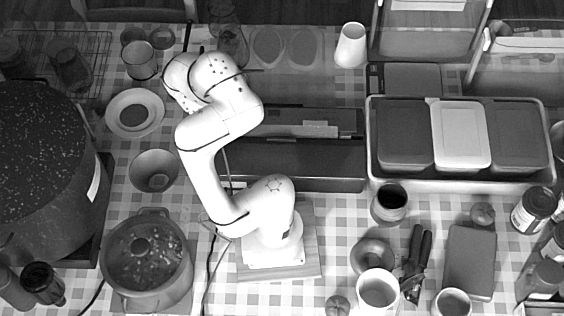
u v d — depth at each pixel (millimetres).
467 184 1543
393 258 1512
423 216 1594
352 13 2897
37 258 1443
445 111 1607
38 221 1323
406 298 1467
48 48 1691
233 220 1273
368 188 1635
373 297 1491
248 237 1482
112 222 1608
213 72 1202
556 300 1455
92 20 2104
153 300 1418
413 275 1499
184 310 1490
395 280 1406
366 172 1657
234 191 1641
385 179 1551
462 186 1571
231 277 1531
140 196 1641
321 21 2879
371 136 1706
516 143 1558
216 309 1495
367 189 1634
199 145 1183
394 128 1587
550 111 1732
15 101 1397
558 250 1453
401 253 1549
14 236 1336
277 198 1307
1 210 1278
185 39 1853
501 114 1599
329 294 1505
